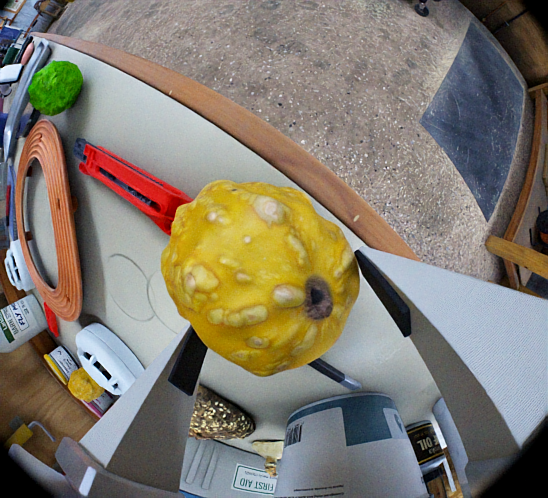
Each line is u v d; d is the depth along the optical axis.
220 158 0.102
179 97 0.098
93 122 0.109
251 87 0.849
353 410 0.105
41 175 0.133
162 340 0.138
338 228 0.058
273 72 0.816
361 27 0.663
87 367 0.116
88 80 0.102
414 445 0.097
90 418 0.169
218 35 0.790
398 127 0.784
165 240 0.117
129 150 0.109
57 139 0.094
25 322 0.151
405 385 0.118
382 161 0.837
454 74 0.604
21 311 0.152
